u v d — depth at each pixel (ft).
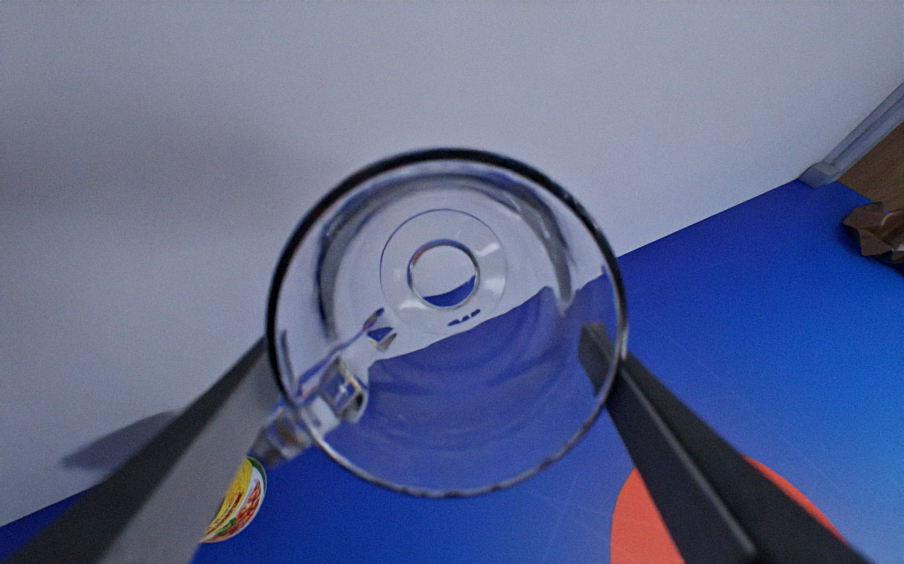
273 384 0.300
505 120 0.834
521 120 0.858
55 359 0.747
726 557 0.169
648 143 1.203
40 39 0.414
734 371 1.545
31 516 1.123
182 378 0.983
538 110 0.859
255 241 0.760
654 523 1.198
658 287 1.799
